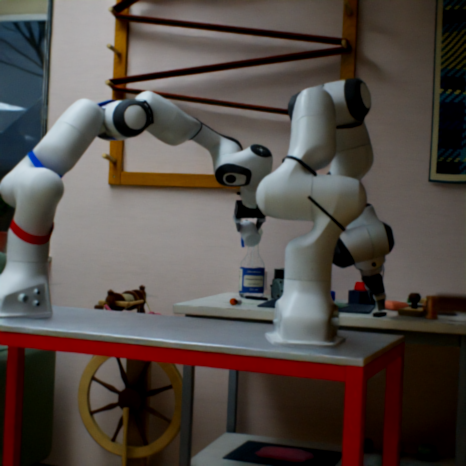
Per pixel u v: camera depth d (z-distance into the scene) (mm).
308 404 3129
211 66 3152
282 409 3155
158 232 3291
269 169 2665
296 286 2011
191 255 3255
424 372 3021
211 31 3244
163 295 3283
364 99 2194
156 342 1939
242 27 3111
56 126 2359
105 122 2431
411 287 3036
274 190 2016
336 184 2011
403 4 3055
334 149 2095
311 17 3143
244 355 1874
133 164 3321
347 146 2296
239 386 3199
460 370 2435
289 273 2029
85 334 2003
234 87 3217
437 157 2992
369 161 2315
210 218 3236
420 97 3036
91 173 3368
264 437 3087
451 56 2986
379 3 3077
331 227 2008
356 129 2293
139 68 3319
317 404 3121
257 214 2789
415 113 3040
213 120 3238
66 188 3396
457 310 874
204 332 2097
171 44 3286
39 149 2345
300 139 2080
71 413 3379
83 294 3371
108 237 3346
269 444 2967
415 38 3042
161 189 3290
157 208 3293
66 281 3391
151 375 3292
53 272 3407
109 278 3343
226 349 1879
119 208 3335
